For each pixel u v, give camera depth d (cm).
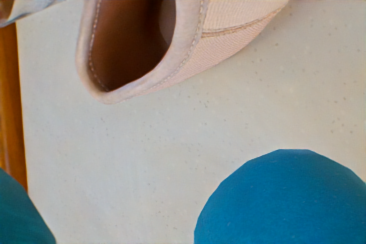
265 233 8.3
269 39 33.9
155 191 45.4
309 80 33.5
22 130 53.5
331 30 31.4
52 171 52.4
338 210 8.2
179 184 43.5
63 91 46.8
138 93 31.0
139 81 29.9
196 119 39.8
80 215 52.8
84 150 48.4
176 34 26.0
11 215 5.7
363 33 30.5
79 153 49.0
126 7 34.0
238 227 8.7
